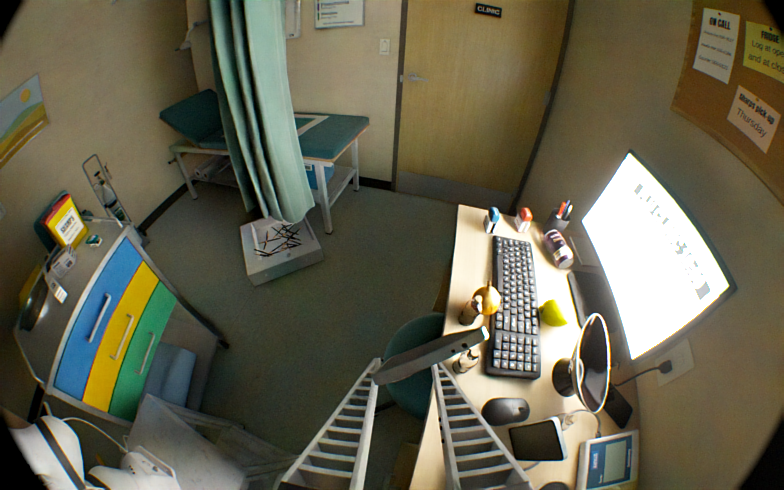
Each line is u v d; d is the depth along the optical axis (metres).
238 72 0.772
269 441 0.765
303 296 1.383
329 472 0.073
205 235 1.676
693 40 0.173
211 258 1.517
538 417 0.366
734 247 0.164
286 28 1.345
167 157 1.758
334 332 1.236
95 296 0.337
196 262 1.473
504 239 0.730
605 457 0.224
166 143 1.699
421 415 0.542
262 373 1.015
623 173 0.503
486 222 0.774
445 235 1.820
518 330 0.506
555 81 1.222
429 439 0.354
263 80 0.790
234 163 1.199
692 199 0.314
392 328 1.276
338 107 1.778
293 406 0.918
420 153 1.872
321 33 1.391
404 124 1.744
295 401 0.938
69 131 0.625
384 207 2.025
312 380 1.030
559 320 0.487
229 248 1.602
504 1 0.988
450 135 1.711
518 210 1.881
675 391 0.222
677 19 0.201
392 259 1.632
